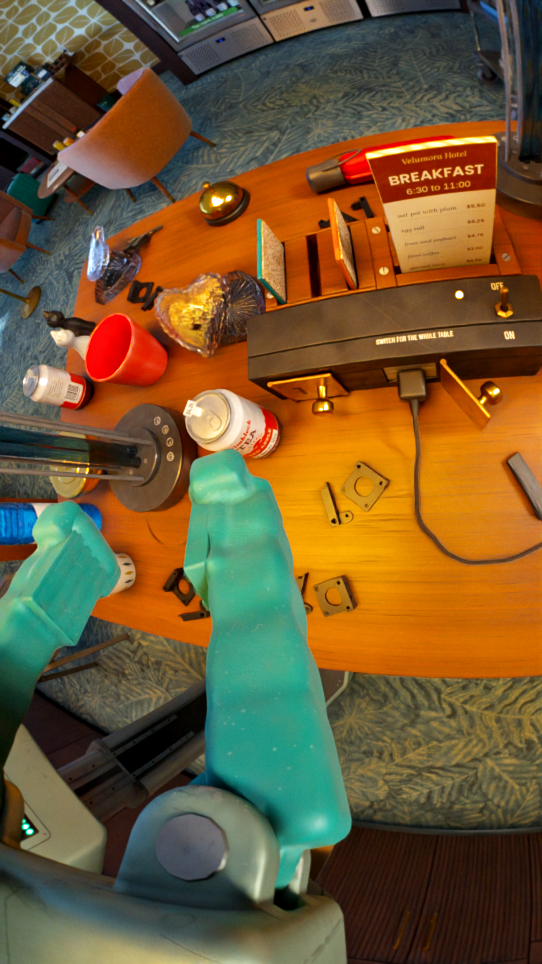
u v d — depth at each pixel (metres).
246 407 0.383
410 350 0.315
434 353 0.306
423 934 0.424
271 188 0.504
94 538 0.113
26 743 0.354
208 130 1.844
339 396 0.438
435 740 1.087
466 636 0.352
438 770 1.058
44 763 0.344
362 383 0.401
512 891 0.476
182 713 0.782
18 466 2.376
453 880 0.640
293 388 0.403
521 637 0.323
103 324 0.511
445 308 0.301
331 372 0.366
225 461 0.098
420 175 0.219
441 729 1.085
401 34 1.227
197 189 1.802
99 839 0.282
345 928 0.525
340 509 0.429
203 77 2.001
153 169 1.600
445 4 0.956
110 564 0.118
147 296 0.595
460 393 0.325
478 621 0.348
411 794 1.085
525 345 0.268
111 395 0.619
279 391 0.409
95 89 2.308
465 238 0.290
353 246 0.393
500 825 0.875
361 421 0.425
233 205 0.504
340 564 0.424
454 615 0.361
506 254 0.310
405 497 0.397
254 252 0.508
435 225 0.279
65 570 0.098
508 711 0.983
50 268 2.482
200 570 0.076
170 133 1.466
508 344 0.275
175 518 0.535
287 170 0.494
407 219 0.277
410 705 1.151
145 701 1.708
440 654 0.363
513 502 0.343
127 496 0.536
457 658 0.353
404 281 0.364
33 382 0.547
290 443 0.463
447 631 0.362
